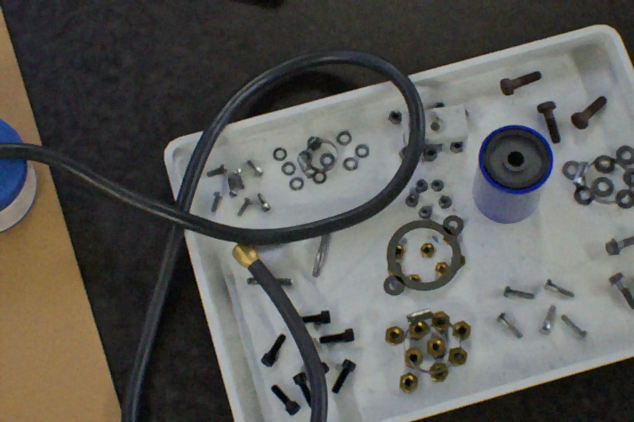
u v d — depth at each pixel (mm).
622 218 1379
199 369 1335
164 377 1333
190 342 1345
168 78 1443
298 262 1367
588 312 1345
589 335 1338
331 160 1403
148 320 1334
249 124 1391
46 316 1352
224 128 1390
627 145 1406
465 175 1397
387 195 1367
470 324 1343
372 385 1323
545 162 1295
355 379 1326
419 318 1329
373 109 1424
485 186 1310
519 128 1309
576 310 1346
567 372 1299
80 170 1329
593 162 1390
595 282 1356
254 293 1357
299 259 1368
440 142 1396
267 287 1333
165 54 1453
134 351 1331
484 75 1435
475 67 1415
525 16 1463
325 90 1436
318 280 1361
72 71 1448
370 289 1357
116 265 1373
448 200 1381
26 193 1359
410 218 1382
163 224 1387
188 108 1431
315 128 1417
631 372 1328
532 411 1317
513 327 1335
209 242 1376
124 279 1368
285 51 1452
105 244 1381
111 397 1323
